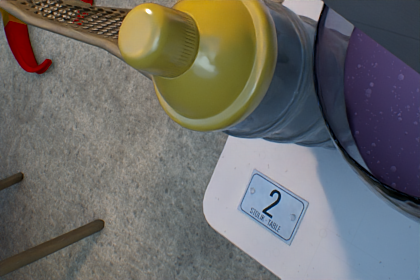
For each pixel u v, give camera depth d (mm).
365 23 55
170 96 285
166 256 1452
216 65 270
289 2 466
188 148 1481
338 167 410
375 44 221
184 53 265
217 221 465
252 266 1289
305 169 426
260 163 452
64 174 1776
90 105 1763
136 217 1546
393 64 216
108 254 1584
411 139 205
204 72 271
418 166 201
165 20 257
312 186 419
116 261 1559
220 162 476
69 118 1816
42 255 1480
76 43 1873
